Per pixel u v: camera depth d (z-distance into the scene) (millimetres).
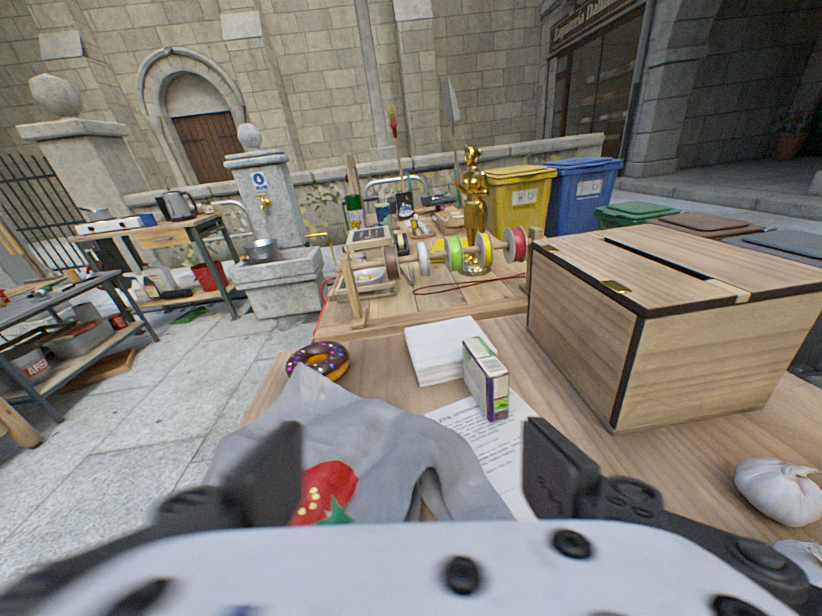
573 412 379
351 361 527
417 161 3930
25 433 1596
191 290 2726
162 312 3146
